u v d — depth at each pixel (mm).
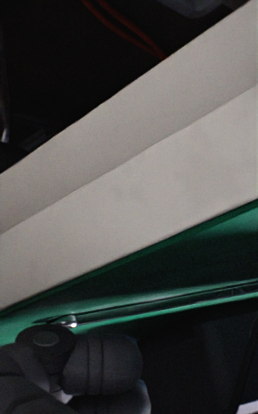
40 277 181
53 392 181
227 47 183
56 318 225
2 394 115
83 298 199
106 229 163
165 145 151
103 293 198
